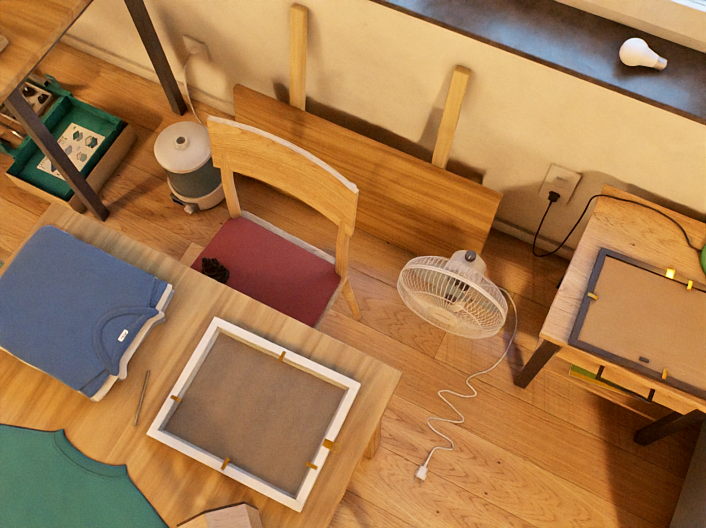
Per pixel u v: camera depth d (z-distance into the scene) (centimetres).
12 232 242.0
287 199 244.0
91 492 132.8
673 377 156.9
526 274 229.8
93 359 139.0
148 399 140.4
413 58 183.3
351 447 135.4
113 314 142.8
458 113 184.9
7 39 178.5
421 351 220.2
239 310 147.6
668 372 157.4
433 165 202.5
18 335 140.9
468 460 206.3
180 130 222.5
